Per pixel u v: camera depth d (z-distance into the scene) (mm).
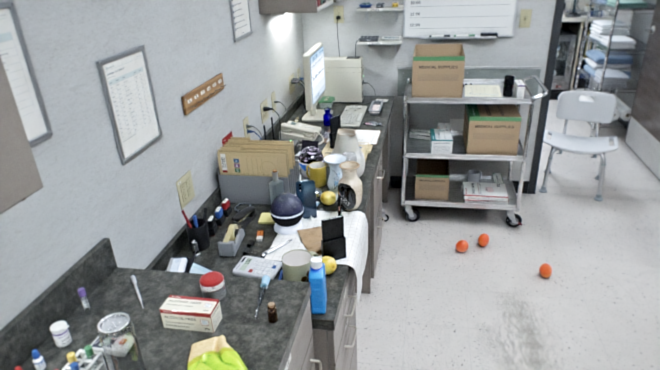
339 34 3509
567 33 5635
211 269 1745
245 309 1279
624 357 2279
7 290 1112
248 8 2466
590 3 4820
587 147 3601
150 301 1325
